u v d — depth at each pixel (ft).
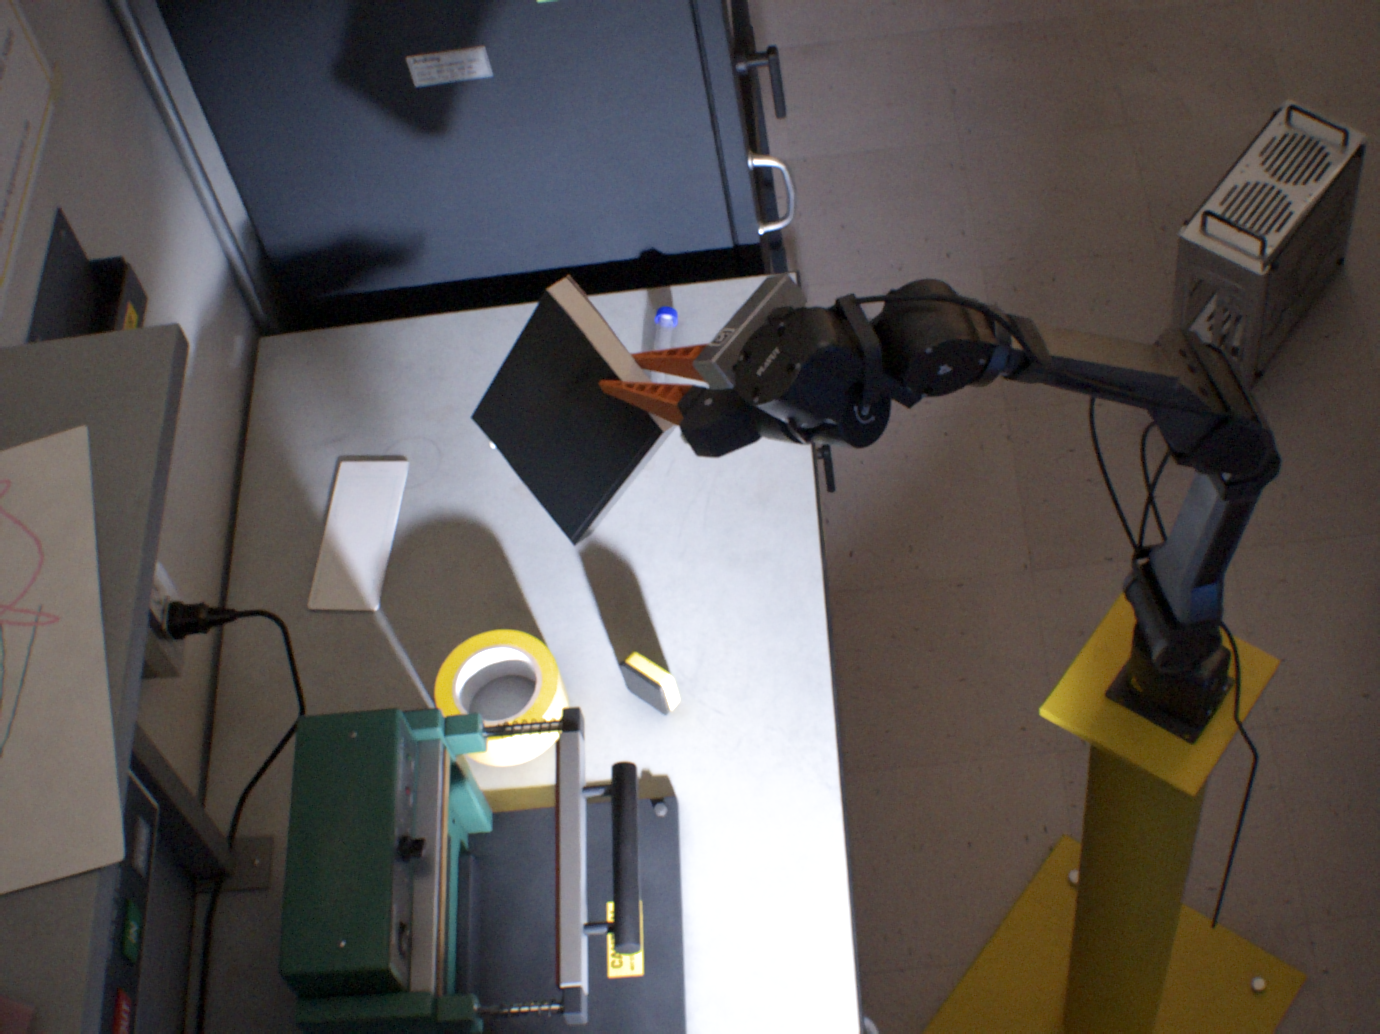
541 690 5.808
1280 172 9.467
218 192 6.809
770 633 6.007
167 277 6.198
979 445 9.937
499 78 6.306
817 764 5.726
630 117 6.474
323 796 4.933
